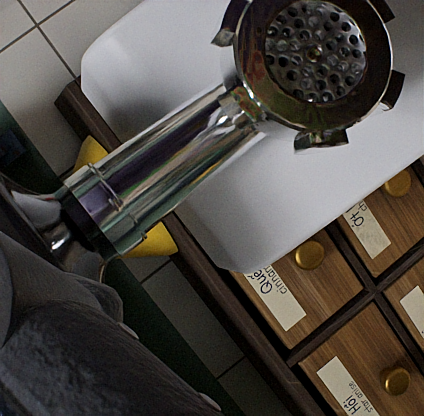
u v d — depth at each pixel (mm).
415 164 668
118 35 388
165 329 843
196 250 618
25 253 56
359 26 300
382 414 680
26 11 759
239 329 695
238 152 360
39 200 333
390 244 665
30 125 771
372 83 300
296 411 786
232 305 631
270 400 874
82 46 779
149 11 385
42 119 774
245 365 861
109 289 108
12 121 777
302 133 299
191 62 389
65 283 61
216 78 389
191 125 347
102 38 391
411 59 381
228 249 419
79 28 776
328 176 394
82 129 690
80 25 776
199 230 457
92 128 609
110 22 785
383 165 391
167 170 342
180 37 387
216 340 848
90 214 332
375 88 300
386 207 661
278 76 297
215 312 796
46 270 59
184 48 388
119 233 338
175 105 393
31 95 769
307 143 300
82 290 65
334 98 301
